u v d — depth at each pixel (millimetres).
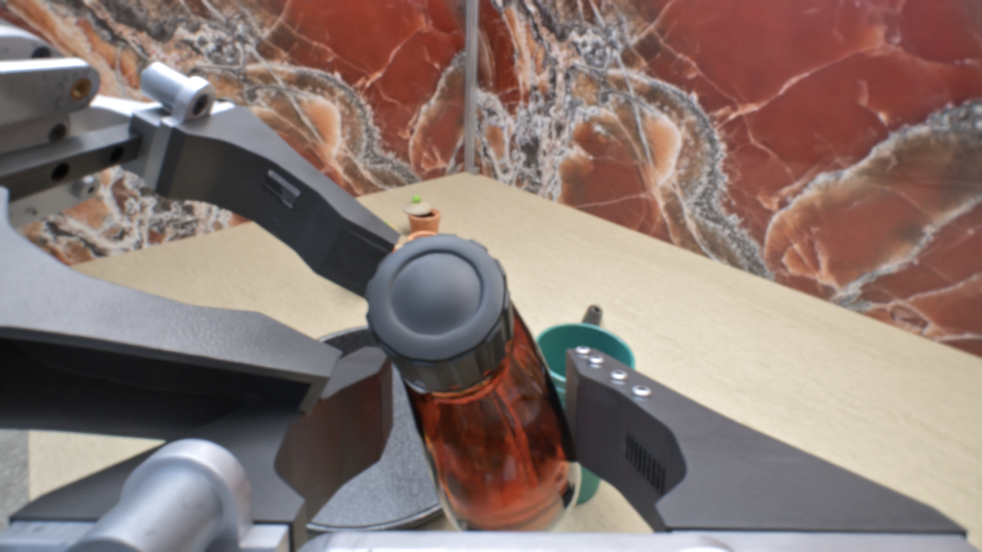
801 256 672
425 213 809
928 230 561
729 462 83
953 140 524
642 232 858
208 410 103
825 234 642
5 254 82
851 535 66
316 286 679
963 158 522
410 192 1038
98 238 732
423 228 801
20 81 109
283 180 162
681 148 760
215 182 162
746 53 652
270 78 809
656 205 822
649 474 102
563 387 322
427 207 817
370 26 890
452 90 1064
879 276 609
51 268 84
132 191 739
